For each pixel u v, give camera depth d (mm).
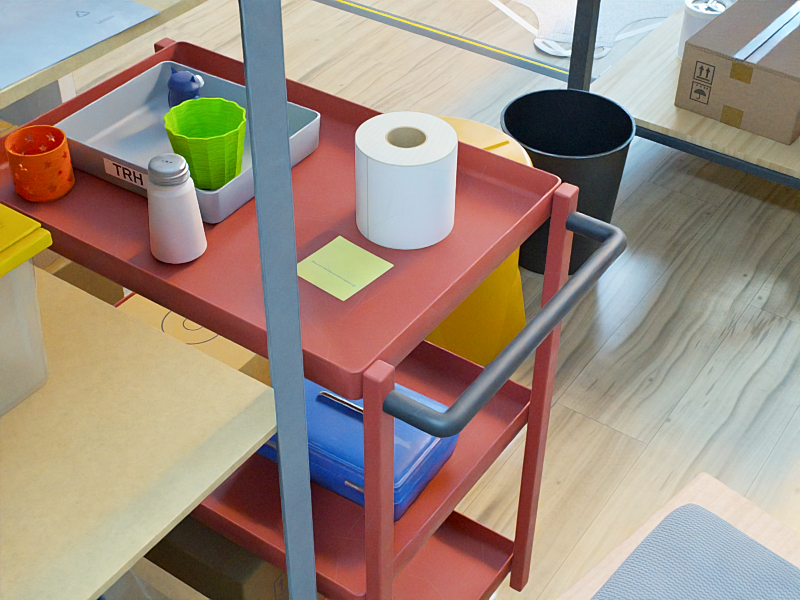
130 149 1341
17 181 1248
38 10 631
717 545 1296
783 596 1257
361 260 1187
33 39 606
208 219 1225
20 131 1260
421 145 1165
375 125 1194
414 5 3519
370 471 1079
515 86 3139
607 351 2312
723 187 2770
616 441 2121
